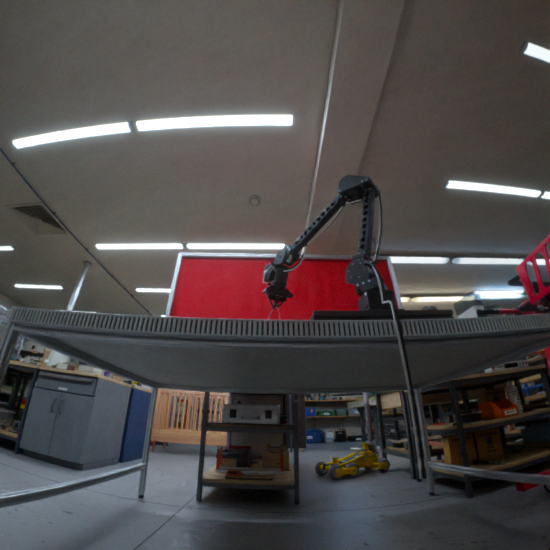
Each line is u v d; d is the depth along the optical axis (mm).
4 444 1863
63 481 1347
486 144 1840
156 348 822
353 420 6220
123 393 2456
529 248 3027
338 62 1342
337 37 1244
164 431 3394
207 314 2041
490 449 1482
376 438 3965
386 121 1773
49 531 699
